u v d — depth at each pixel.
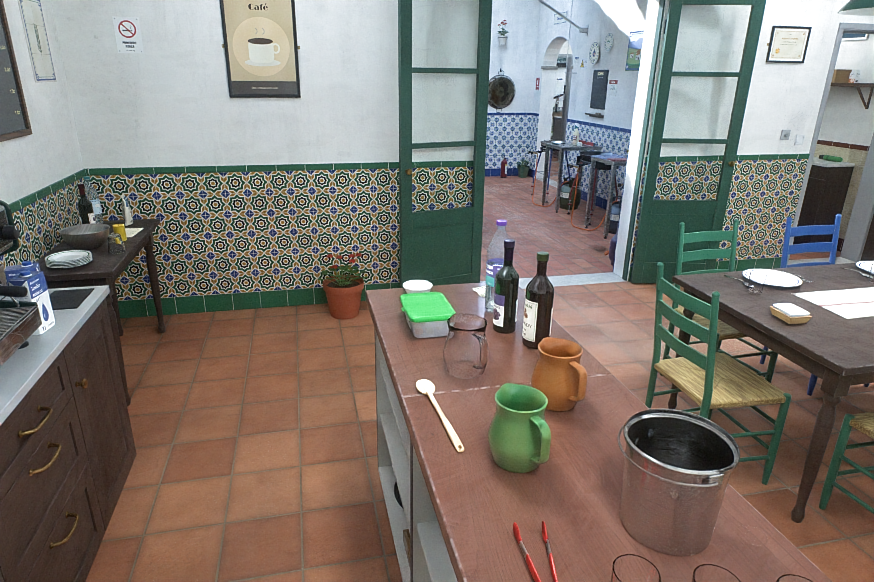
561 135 11.743
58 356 1.818
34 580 1.573
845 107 5.856
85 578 1.908
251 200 4.104
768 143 4.912
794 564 0.984
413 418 1.385
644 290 4.855
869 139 5.633
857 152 5.752
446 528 1.055
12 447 1.522
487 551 1.002
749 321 2.433
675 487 0.944
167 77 3.732
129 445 2.449
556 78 14.448
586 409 1.432
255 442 2.804
